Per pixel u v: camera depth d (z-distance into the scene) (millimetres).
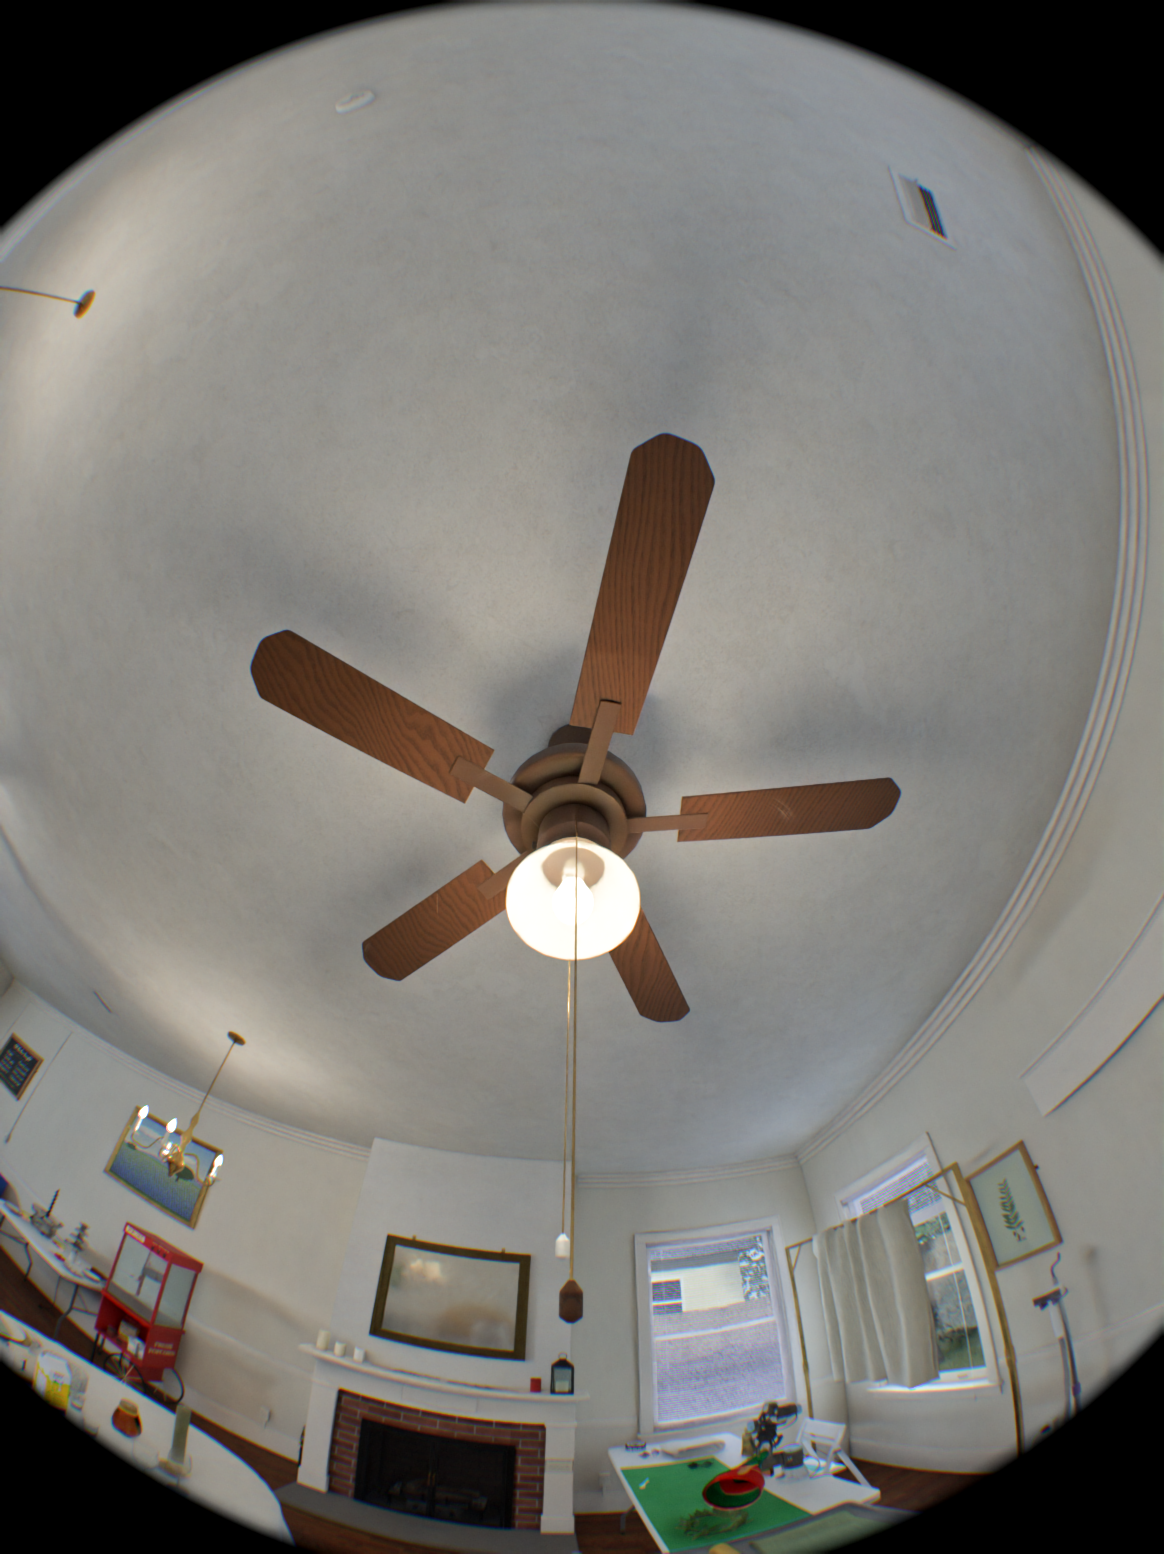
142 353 501
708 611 972
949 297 423
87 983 2101
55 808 1289
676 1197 2610
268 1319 1212
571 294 608
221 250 365
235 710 1091
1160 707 653
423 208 430
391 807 1231
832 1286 1293
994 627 912
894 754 1121
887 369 618
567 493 856
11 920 1933
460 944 1480
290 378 670
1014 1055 1203
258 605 955
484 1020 1695
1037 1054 1069
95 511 740
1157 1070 419
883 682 1025
